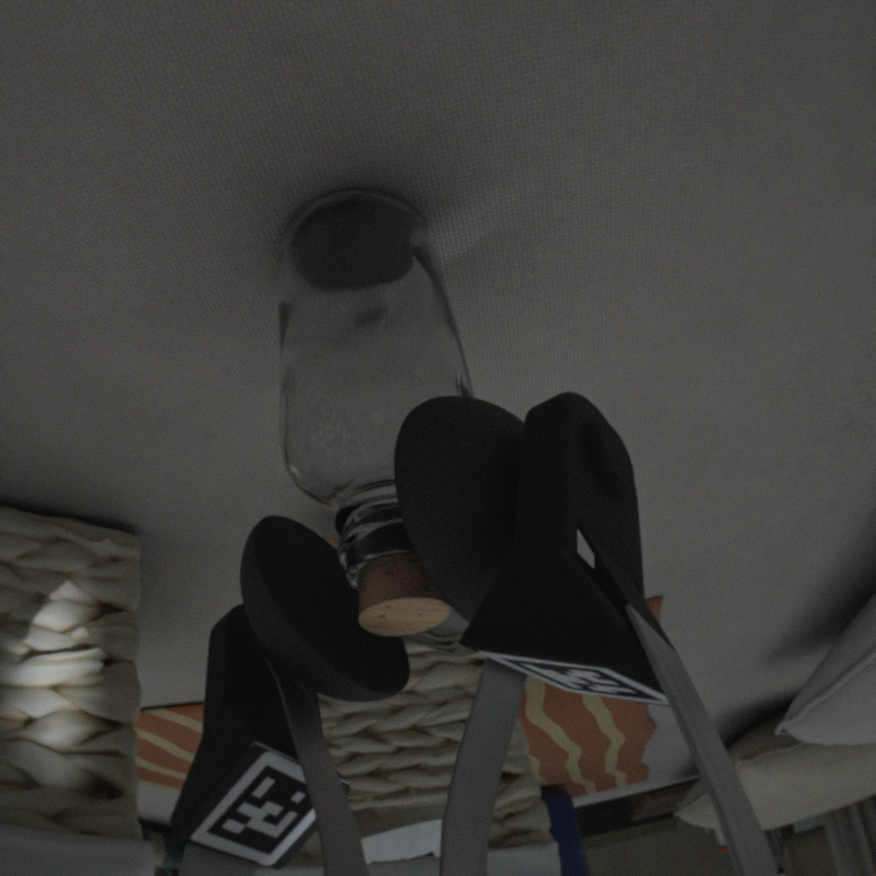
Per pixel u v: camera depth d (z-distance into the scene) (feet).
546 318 0.647
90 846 0.570
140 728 1.536
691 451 0.861
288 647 0.336
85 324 0.585
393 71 0.445
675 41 0.440
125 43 0.402
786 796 2.178
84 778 0.633
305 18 0.408
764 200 0.558
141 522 0.844
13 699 0.638
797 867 5.331
